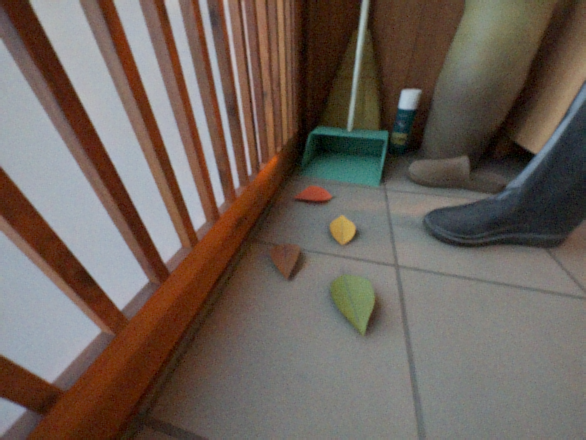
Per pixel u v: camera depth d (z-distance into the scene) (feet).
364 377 0.916
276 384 0.901
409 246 1.532
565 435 0.771
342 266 1.396
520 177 1.408
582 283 1.272
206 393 0.880
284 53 1.910
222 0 1.019
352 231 1.620
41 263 0.533
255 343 1.030
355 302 1.172
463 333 1.055
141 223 0.761
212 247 1.210
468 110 2.097
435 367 0.942
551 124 1.967
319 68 2.862
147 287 0.878
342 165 2.625
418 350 0.997
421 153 2.664
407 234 1.634
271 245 1.558
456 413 0.821
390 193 2.114
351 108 2.489
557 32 2.034
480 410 0.828
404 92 2.529
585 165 1.170
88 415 0.670
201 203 1.154
